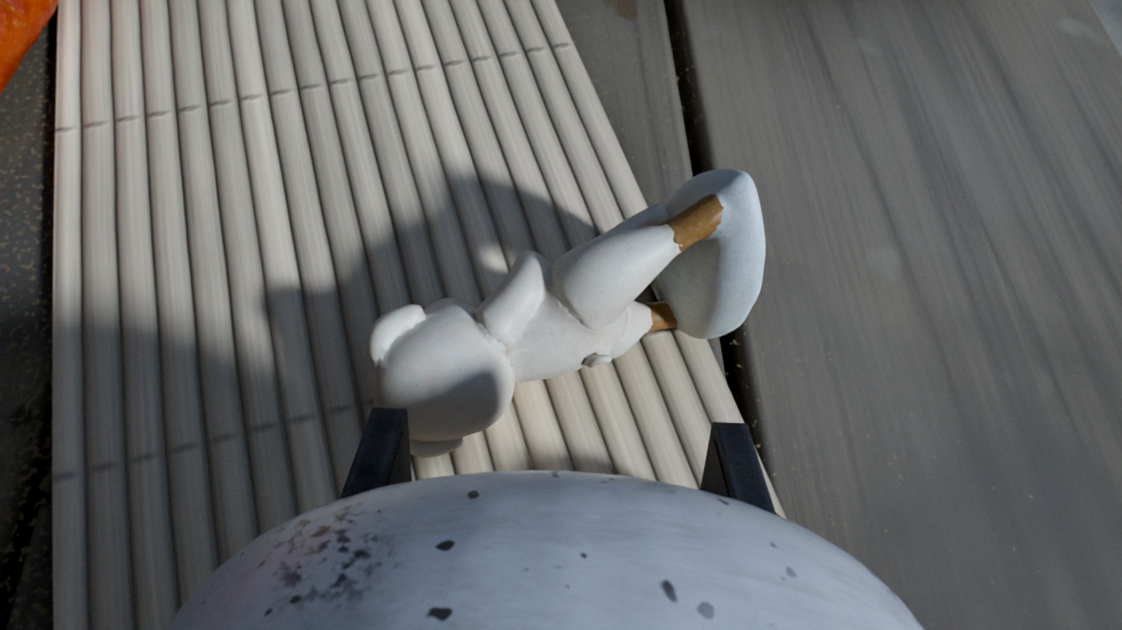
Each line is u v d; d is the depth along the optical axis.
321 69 0.190
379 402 0.129
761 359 0.164
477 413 0.129
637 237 0.127
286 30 0.196
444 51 0.195
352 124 0.181
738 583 0.056
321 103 0.184
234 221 0.166
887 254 0.180
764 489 0.087
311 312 0.156
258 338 0.152
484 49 0.197
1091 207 0.192
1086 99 0.212
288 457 0.141
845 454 0.155
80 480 0.136
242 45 0.192
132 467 0.138
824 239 0.181
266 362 0.150
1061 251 0.184
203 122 0.179
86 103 0.179
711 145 0.194
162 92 0.182
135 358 0.148
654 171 0.188
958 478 0.154
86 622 0.125
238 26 0.195
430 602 0.053
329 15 0.199
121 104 0.180
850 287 0.175
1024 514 0.151
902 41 0.218
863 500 0.150
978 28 0.224
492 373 0.128
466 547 0.057
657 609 0.053
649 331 0.150
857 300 0.173
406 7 0.203
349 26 0.198
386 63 0.192
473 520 0.060
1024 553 0.147
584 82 0.193
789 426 0.157
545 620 0.051
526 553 0.056
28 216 0.170
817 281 0.175
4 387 0.150
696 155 0.200
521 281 0.130
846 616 0.058
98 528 0.132
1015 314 0.174
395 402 0.127
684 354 0.157
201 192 0.169
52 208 0.171
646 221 0.139
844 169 0.192
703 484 0.101
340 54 0.192
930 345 0.169
